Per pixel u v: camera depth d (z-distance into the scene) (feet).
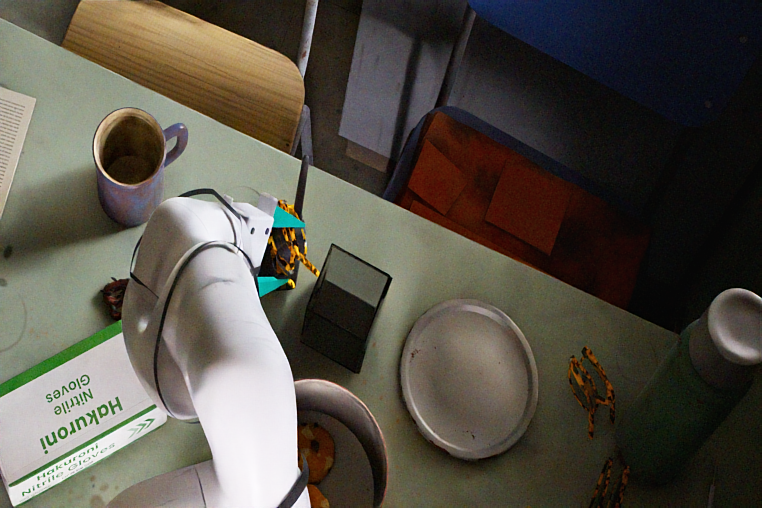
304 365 5.239
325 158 8.348
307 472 3.407
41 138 5.519
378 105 7.792
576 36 6.053
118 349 5.015
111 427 4.916
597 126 7.149
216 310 3.439
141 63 6.777
